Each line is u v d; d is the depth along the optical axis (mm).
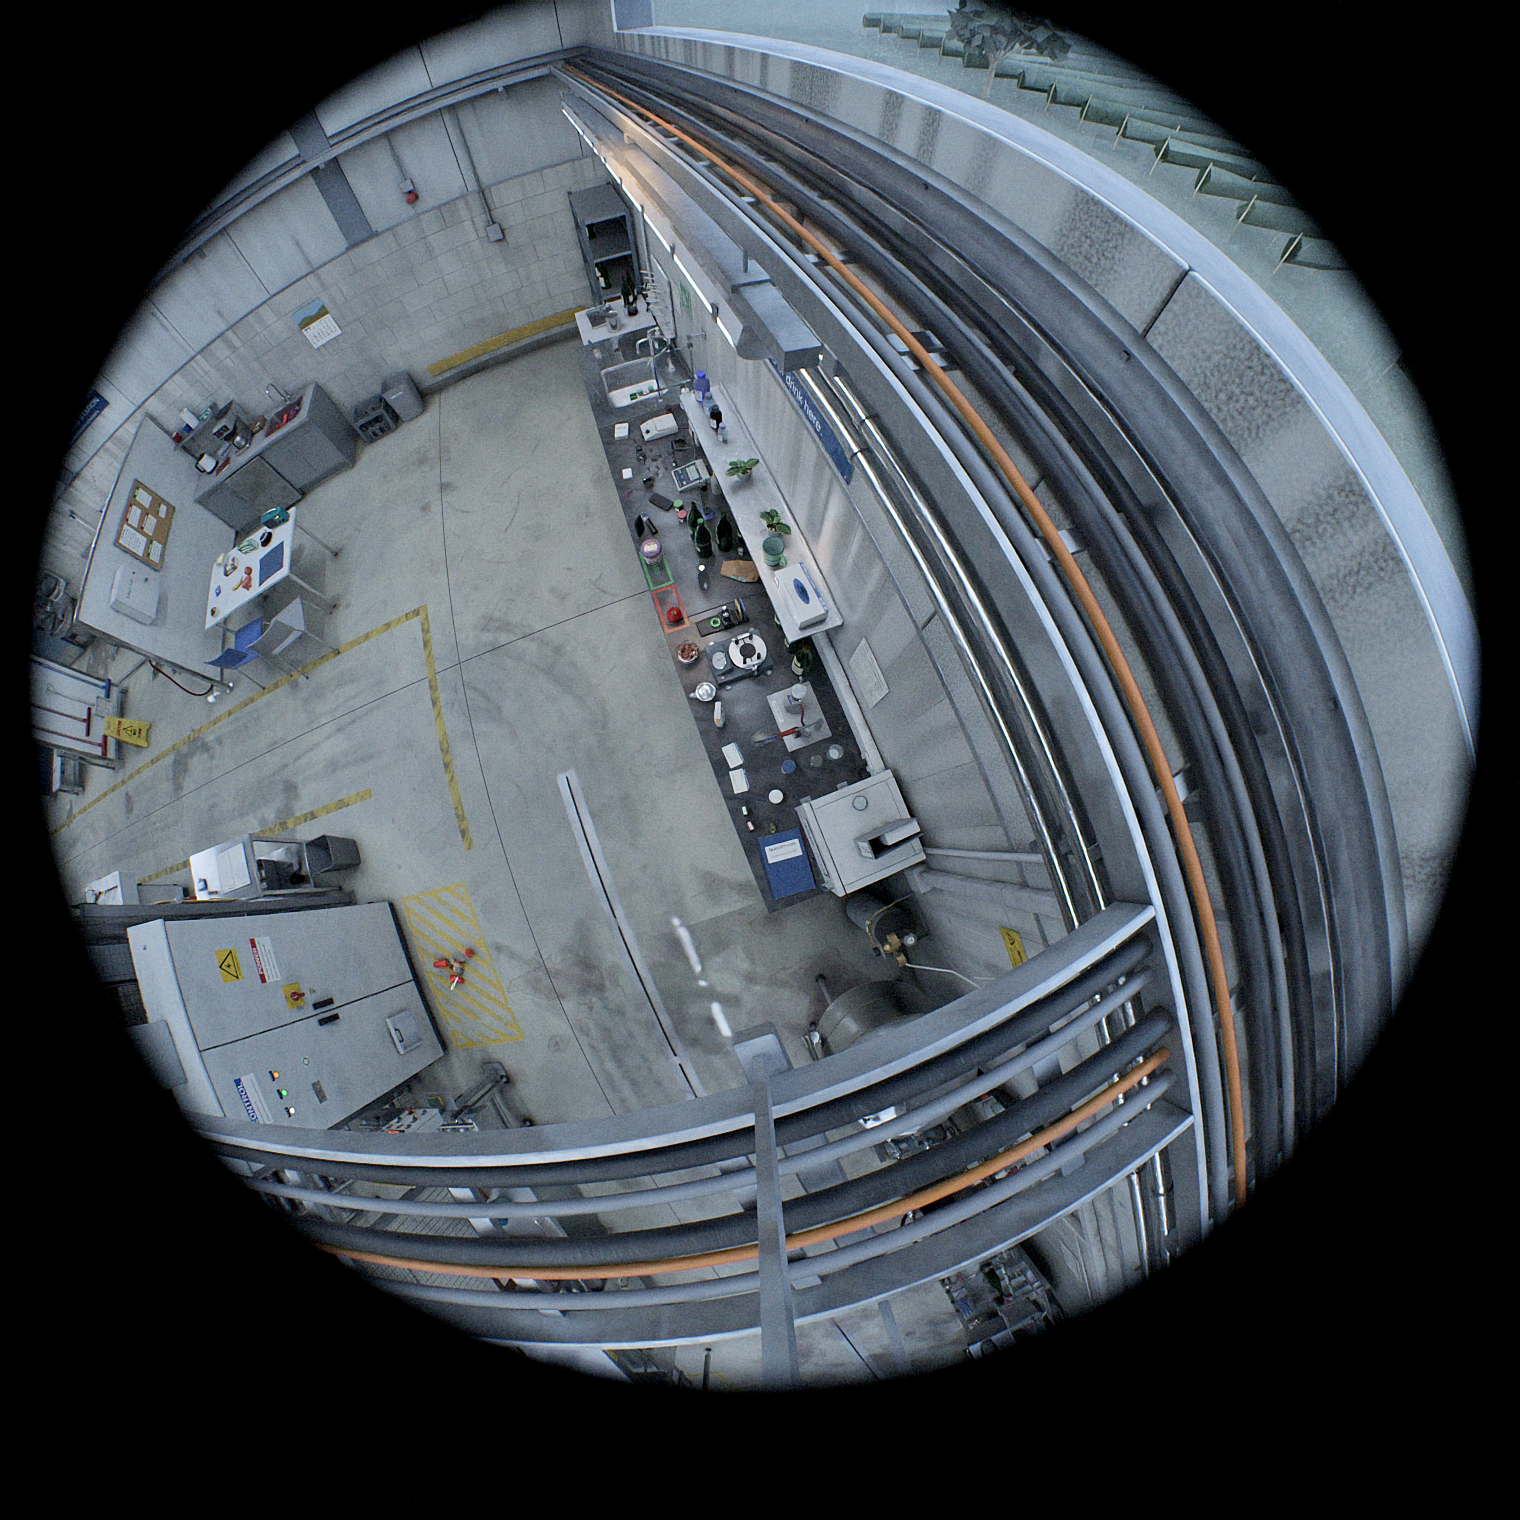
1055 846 890
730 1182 303
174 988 970
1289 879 361
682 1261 271
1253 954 337
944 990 2380
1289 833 390
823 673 2581
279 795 3145
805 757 2462
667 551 2764
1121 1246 771
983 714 1250
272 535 3035
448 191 2458
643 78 1222
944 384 547
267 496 3653
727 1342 1812
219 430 2771
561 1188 2361
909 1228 283
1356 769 313
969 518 477
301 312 2665
